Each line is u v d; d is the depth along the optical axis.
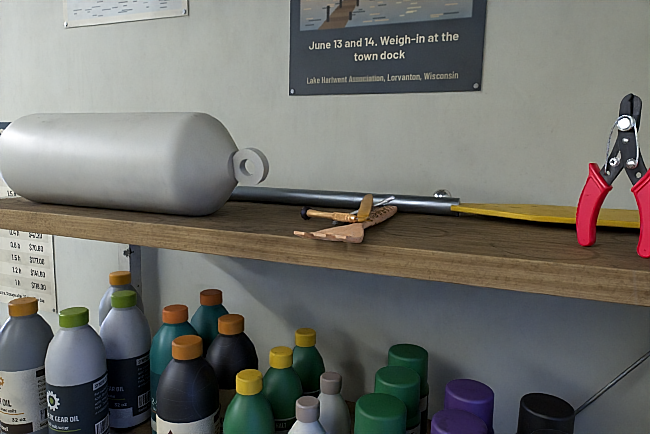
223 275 1.031
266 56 0.930
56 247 1.215
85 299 1.199
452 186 0.826
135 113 0.636
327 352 0.958
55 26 1.126
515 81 0.769
